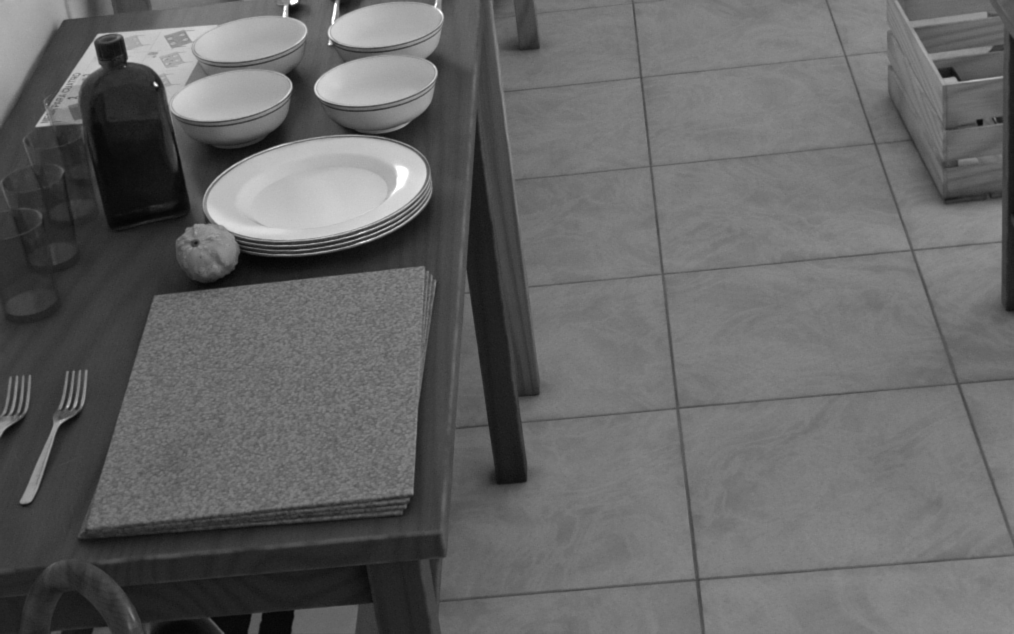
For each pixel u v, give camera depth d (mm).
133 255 2144
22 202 2296
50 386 1922
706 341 3395
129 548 1671
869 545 2856
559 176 4019
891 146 3952
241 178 2199
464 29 2595
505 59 4584
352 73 2408
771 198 3822
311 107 2434
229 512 1670
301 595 1722
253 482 1705
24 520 1727
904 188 3790
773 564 2844
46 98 2563
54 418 1852
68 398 1890
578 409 3259
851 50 4384
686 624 2753
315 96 2462
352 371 1845
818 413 3163
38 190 2319
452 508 3060
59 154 2402
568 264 3692
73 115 2501
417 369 1833
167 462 1749
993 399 3139
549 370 3375
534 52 4598
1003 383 3175
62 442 1830
